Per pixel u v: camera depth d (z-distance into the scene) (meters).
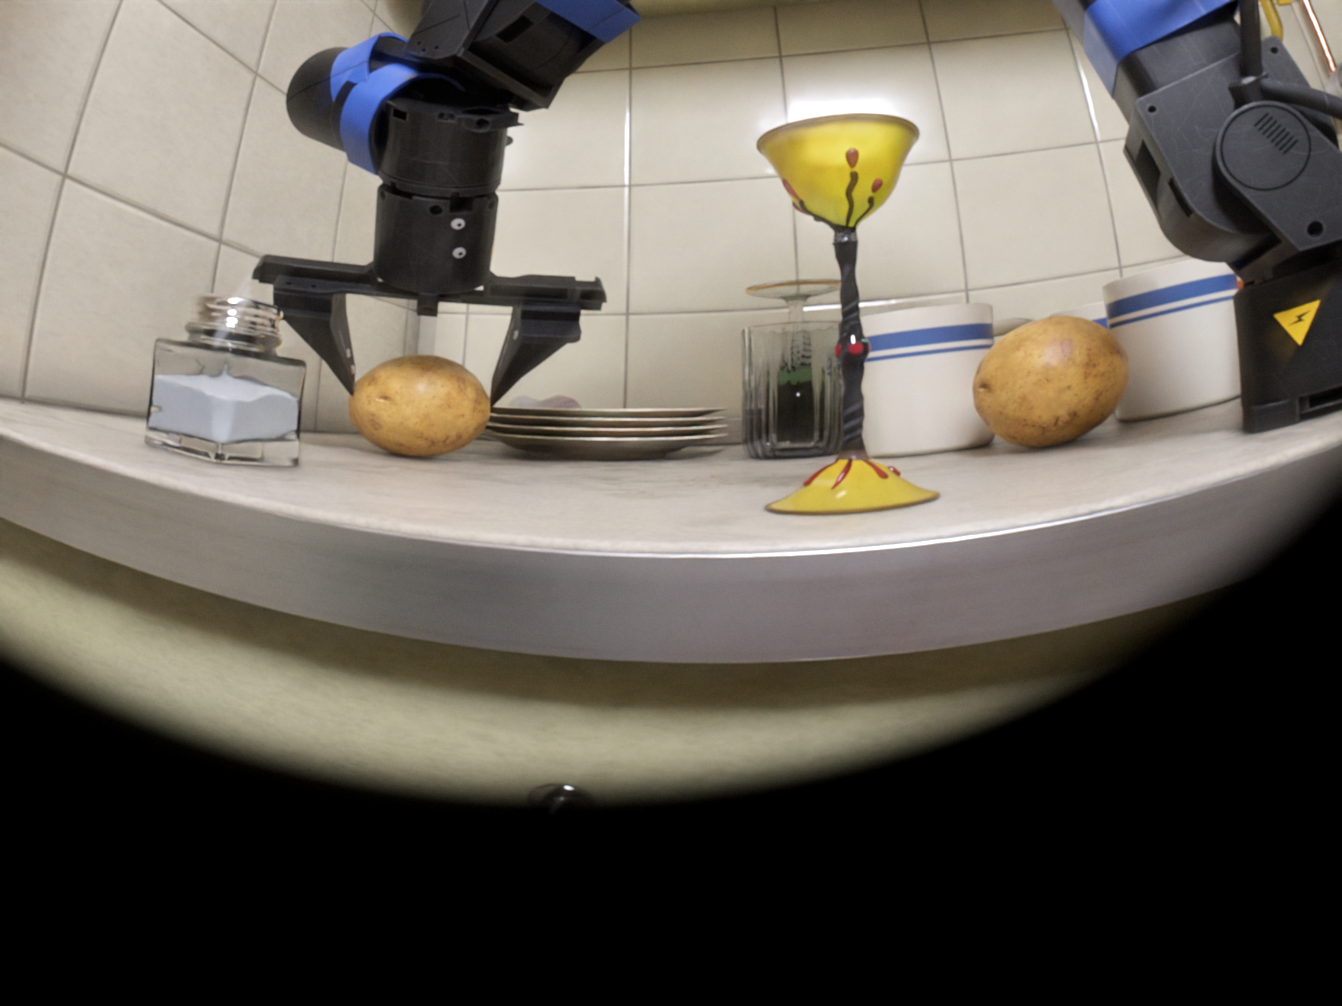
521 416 0.456
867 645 0.118
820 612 0.127
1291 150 0.185
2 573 0.177
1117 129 0.716
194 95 0.527
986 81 0.787
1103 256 0.647
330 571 0.154
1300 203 0.175
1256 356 0.176
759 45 0.878
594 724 0.130
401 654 0.153
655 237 0.780
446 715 0.137
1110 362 0.269
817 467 0.338
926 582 0.125
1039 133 0.739
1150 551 0.112
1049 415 0.264
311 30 0.688
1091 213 0.676
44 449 0.190
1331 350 0.151
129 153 0.456
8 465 0.184
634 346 0.718
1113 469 0.170
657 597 0.138
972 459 0.283
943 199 0.729
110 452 0.207
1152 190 0.253
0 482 0.181
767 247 0.747
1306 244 0.168
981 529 0.132
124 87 0.462
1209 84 0.219
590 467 0.389
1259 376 0.171
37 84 0.393
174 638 0.160
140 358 0.417
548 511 0.204
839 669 0.129
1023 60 0.789
